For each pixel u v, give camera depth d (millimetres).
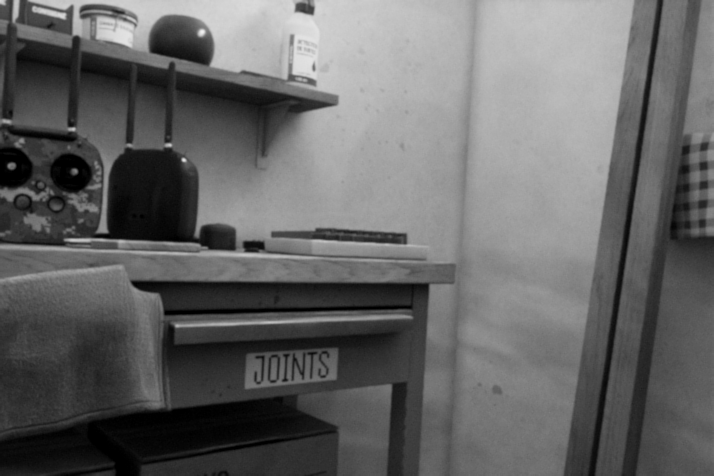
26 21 1075
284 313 953
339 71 1596
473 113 1868
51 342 693
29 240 837
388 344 1073
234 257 885
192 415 1175
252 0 1447
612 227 1277
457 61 1841
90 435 1117
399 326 1041
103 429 1071
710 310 1350
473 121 1866
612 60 1542
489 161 1815
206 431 1086
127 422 1111
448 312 1856
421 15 1752
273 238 1098
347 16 1605
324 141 1577
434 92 1791
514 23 1769
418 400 1144
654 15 1300
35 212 839
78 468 889
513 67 1765
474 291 1837
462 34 1849
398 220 1729
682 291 1395
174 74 997
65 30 1112
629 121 1295
